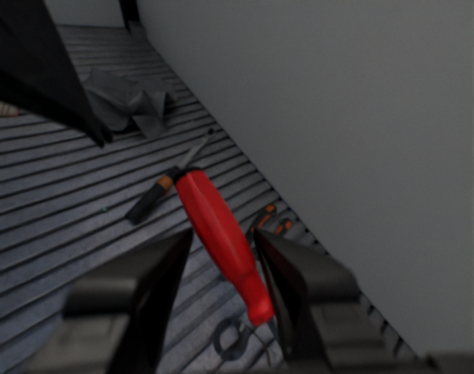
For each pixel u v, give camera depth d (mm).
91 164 399
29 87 75
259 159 480
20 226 327
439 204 245
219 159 489
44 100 81
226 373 54
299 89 322
